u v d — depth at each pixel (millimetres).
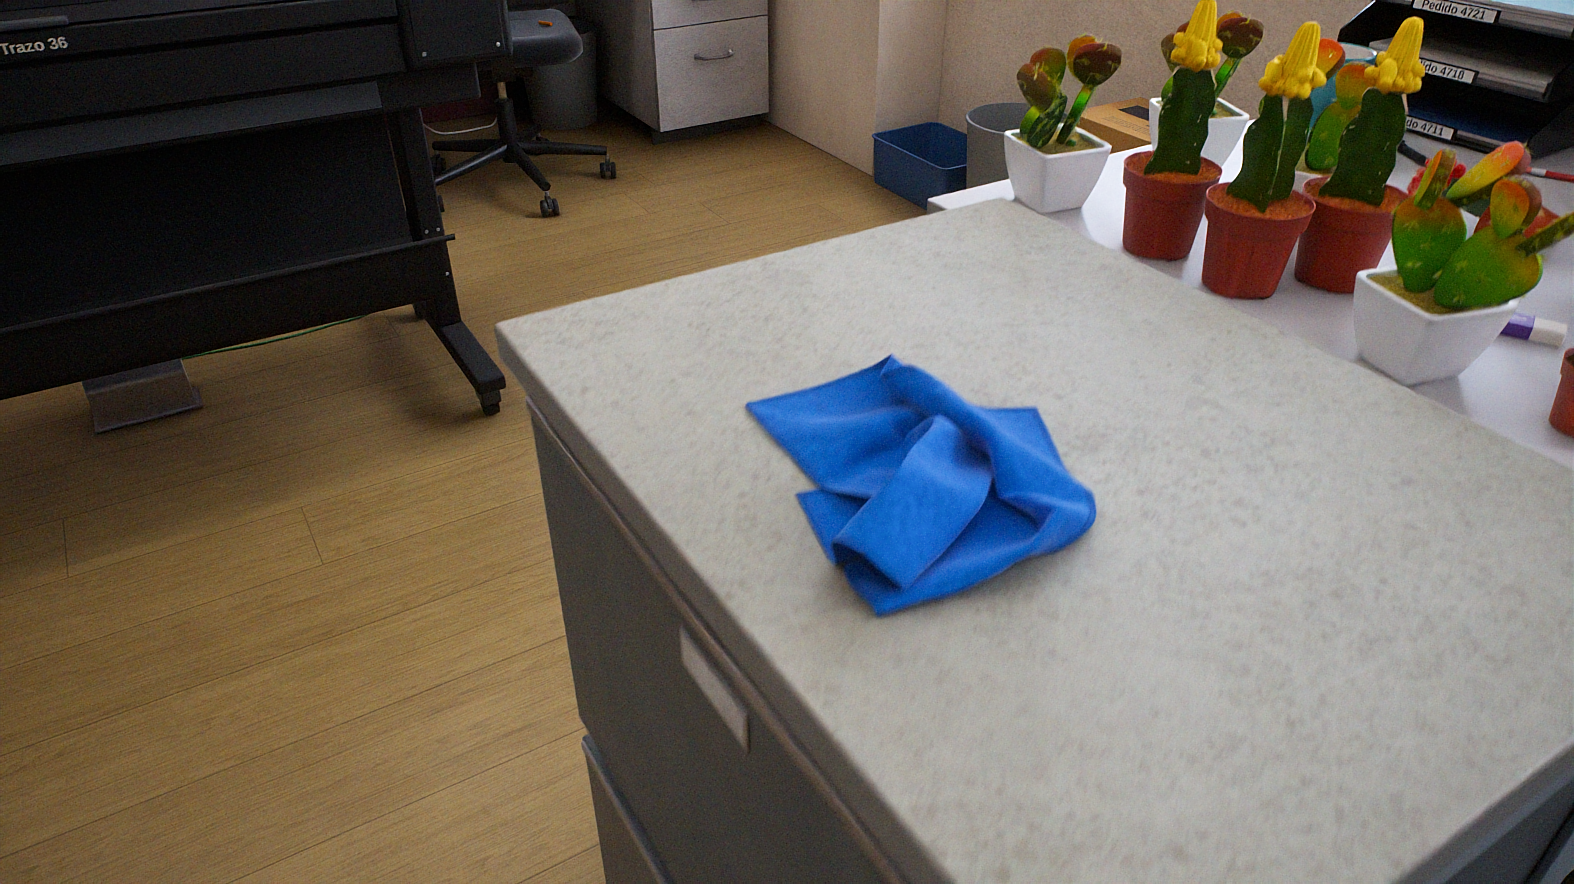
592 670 869
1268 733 449
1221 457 618
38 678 1612
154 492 2001
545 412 700
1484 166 747
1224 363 708
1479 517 572
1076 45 1007
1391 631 500
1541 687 471
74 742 1512
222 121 1748
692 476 601
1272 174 844
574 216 3117
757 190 3293
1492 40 1304
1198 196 917
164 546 1870
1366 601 517
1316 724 453
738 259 2871
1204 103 899
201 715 1553
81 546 1870
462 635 1690
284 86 1747
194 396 2251
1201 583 527
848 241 872
